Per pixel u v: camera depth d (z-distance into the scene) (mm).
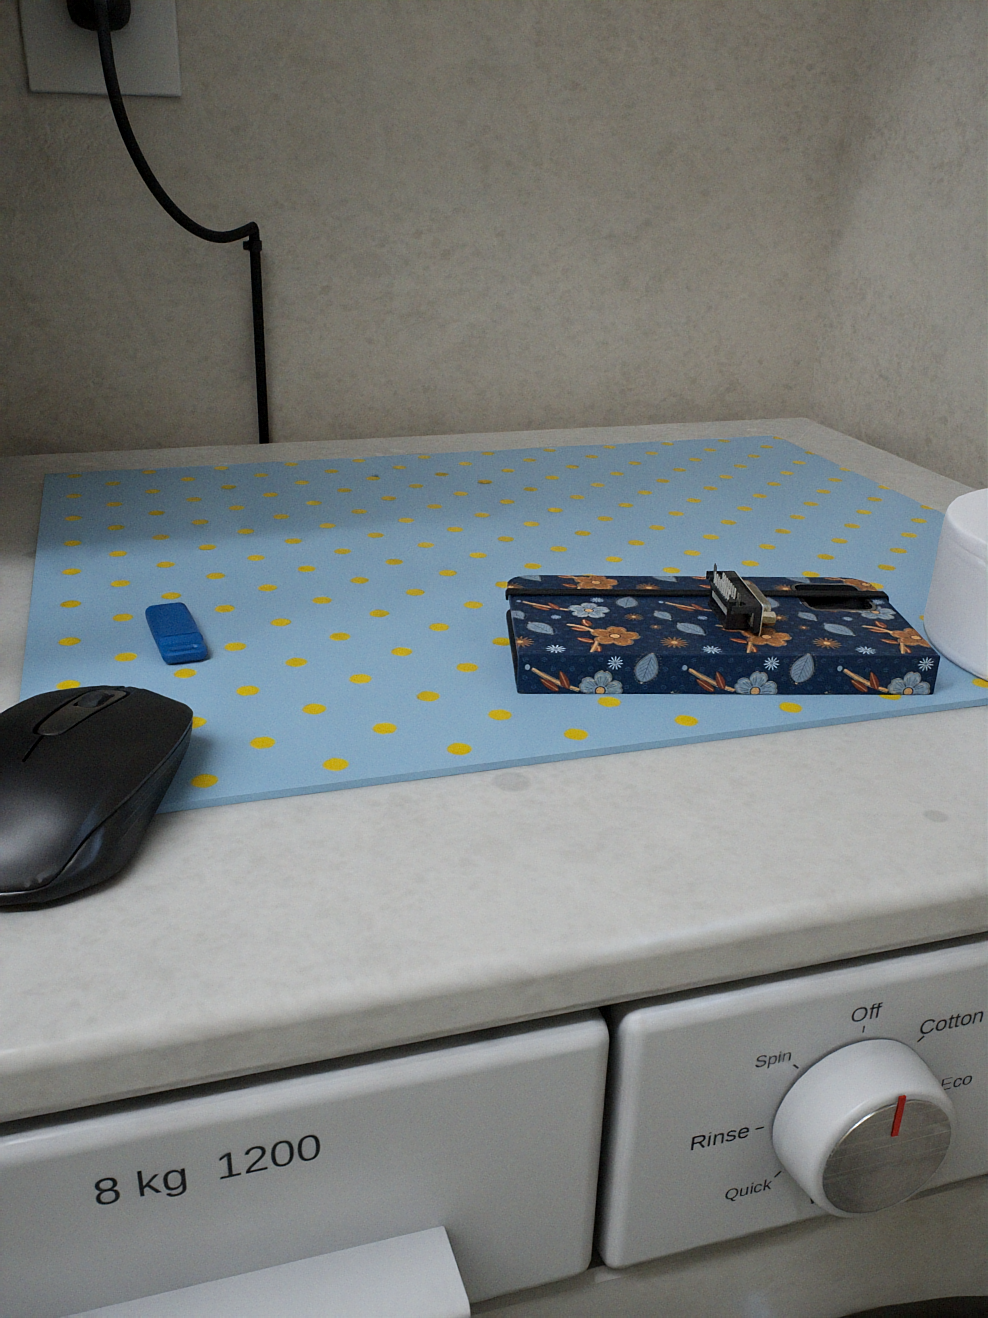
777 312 885
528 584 493
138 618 492
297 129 739
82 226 726
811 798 377
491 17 746
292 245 766
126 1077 278
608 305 844
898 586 548
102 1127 282
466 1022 302
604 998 313
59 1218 286
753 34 798
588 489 684
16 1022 276
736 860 344
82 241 729
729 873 338
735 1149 350
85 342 752
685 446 782
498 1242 335
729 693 438
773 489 693
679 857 345
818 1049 343
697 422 861
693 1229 359
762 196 845
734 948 319
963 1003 354
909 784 387
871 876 338
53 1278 293
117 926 309
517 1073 311
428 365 823
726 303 870
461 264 802
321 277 779
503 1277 342
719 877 336
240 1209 302
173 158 725
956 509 485
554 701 430
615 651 432
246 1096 291
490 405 848
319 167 752
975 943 351
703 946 316
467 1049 308
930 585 498
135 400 775
